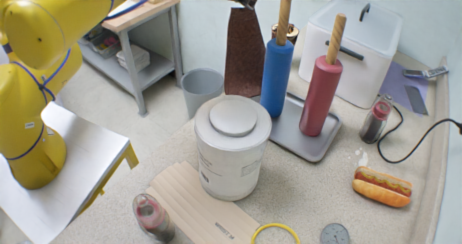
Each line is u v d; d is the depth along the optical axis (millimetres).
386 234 436
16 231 1151
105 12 335
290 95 713
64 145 628
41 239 445
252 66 681
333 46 467
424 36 836
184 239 450
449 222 320
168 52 2077
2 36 447
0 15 230
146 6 1518
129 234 449
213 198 512
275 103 625
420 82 800
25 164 498
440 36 783
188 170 558
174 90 2108
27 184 516
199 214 486
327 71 487
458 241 256
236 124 409
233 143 397
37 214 489
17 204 496
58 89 583
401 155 578
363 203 494
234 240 448
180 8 1689
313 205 500
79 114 1906
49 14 232
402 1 827
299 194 520
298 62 849
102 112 1926
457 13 679
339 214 481
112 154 635
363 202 496
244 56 652
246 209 498
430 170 515
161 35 2006
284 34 518
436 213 376
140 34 2201
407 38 897
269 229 467
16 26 224
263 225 473
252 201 511
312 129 601
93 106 1972
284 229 465
